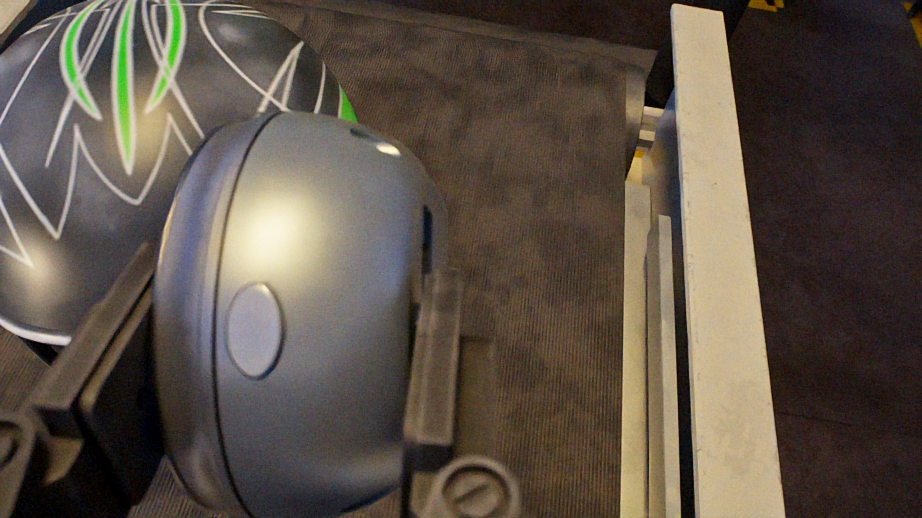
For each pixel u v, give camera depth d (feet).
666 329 1.690
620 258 1.963
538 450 1.616
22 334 1.052
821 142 6.832
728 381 1.579
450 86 2.314
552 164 2.150
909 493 4.799
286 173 0.377
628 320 1.929
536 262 1.928
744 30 7.802
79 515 0.313
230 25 1.169
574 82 2.384
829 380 5.271
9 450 0.282
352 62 2.340
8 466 0.274
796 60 7.572
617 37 7.499
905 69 7.680
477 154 2.145
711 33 2.346
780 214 6.219
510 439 1.626
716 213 1.873
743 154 6.625
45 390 0.296
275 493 0.379
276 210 0.362
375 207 0.385
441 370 0.327
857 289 5.807
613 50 3.051
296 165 0.383
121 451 0.332
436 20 3.059
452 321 0.355
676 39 2.310
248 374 0.342
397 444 0.397
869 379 5.309
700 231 1.831
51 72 1.015
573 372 1.742
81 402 0.300
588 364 1.759
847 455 4.926
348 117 1.319
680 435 1.991
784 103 7.124
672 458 1.501
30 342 1.270
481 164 2.123
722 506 1.410
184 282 0.352
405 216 0.400
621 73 2.440
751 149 6.676
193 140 1.009
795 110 7.077
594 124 2.272
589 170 2.150
